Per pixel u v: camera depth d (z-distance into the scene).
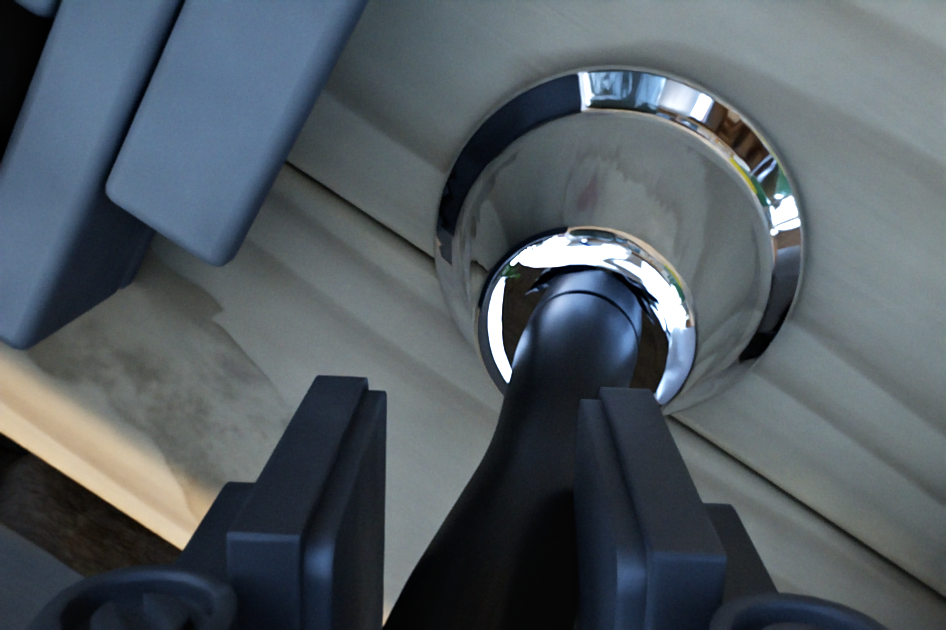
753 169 0.182
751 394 0.205
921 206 0.185
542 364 0.135
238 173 0.168
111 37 0.165
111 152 0.174
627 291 0.153
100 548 0.468
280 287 0.220
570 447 0.119
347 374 0.225
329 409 0.096
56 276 0.185
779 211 0.184
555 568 0.097
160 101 0.167
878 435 0.203
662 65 0.186
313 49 0.158
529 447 0.115
